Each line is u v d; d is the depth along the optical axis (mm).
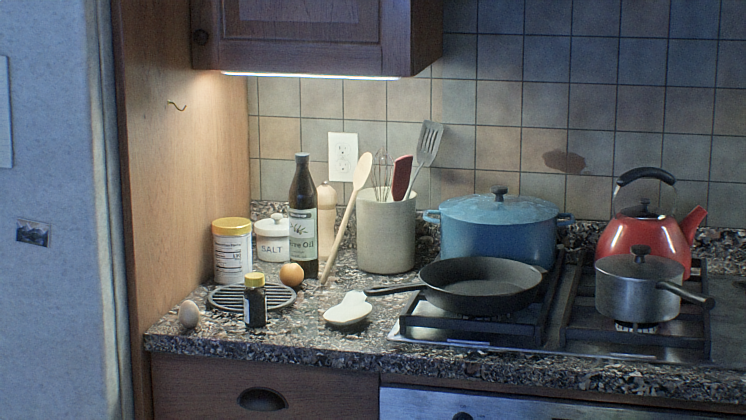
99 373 2273
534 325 2266
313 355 2296
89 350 2265
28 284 2260
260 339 2334
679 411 2170
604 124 2695
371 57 2437
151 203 2375
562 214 2630
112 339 2292
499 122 2749
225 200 2774
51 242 2226
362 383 2312
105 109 2211
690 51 2612
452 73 2746
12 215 2231
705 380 2135
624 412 2180
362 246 2713
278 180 2910
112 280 2291
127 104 2245
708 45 2600
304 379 2339
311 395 2344
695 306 2483
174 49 2441
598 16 2639
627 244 2480
